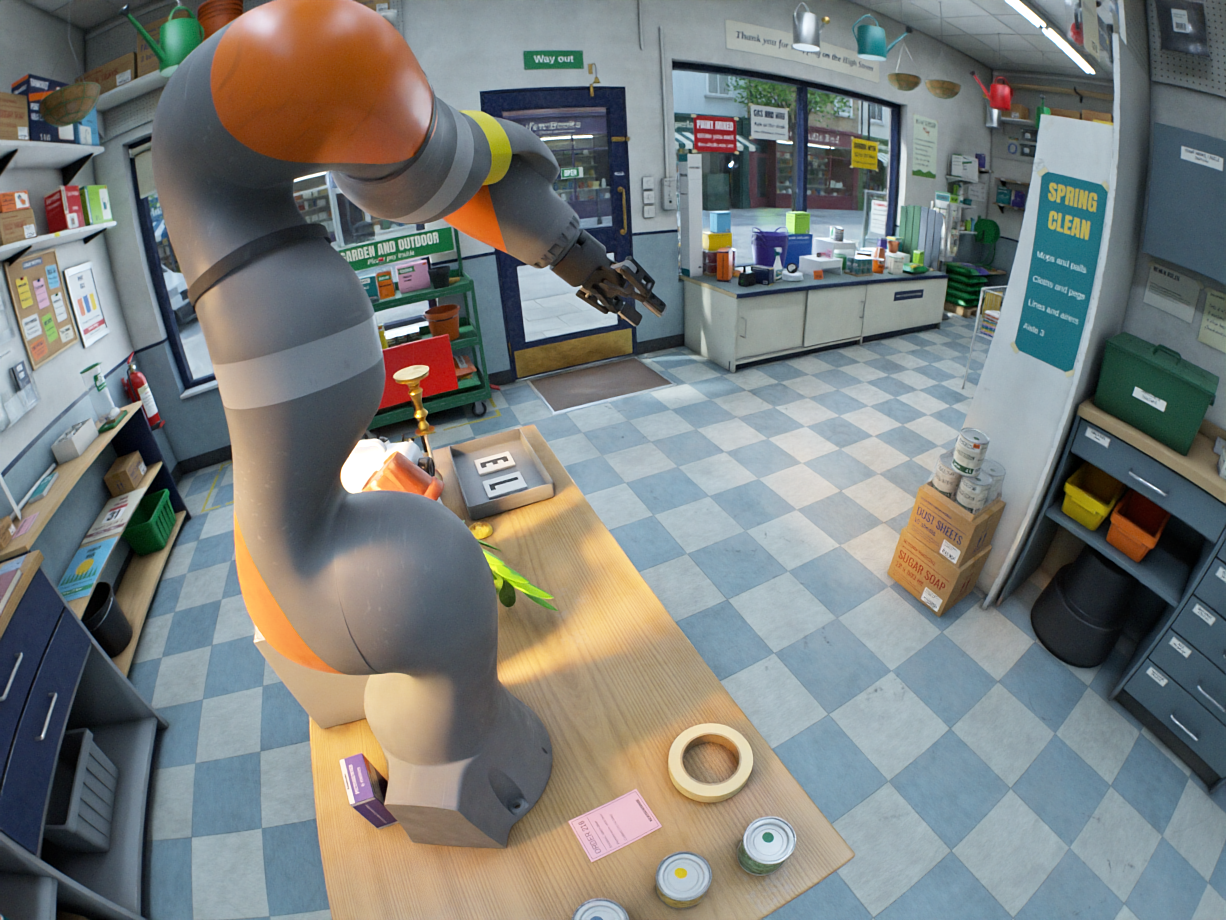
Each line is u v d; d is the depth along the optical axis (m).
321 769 0.584
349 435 0.341
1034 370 1.376
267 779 1.183
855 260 3.974
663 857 0.502
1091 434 1.201
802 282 3.766
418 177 0.384
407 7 2.227
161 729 1.239
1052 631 1.425
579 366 3.992
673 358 4.049
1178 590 0.979
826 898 0.918
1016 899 0.752
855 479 2.509
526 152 0.538
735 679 1.575
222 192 0.253
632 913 0.439
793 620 1.770
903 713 1.370
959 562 1.564
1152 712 0.994
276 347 0.278
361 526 0.384
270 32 0.183
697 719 0.678
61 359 1.541
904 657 1.558
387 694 0.477
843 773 1.232
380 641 0.370
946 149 4.567
